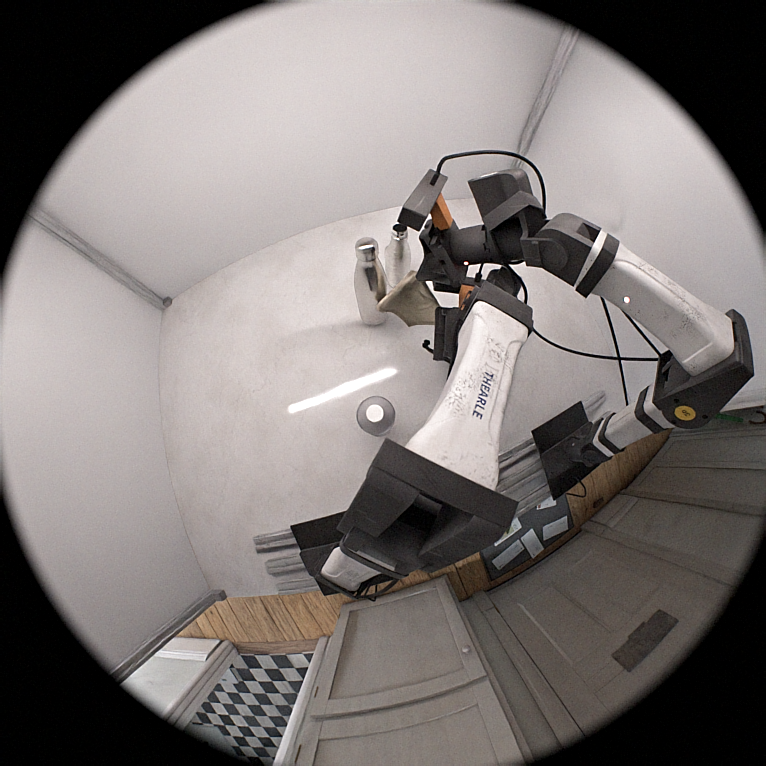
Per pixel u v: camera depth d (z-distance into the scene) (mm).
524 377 565
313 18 132
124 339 424
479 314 212
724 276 186
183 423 525
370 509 136
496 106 360
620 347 546
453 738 218
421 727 265
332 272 634
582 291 198
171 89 145
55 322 212
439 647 574
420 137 453
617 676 261
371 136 422
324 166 475
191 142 251
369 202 658
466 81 291
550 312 615
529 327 217
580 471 471
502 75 270
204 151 285
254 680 830
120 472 321
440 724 263
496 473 136
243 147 326
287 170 443
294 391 552
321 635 1007
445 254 287
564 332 601
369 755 205
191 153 272
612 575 665
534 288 635
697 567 366
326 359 571
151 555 304
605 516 1098
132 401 424
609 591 594
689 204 193
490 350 187
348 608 1005
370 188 603
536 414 543
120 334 409
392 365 568
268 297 616
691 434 1076
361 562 193
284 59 183
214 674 636
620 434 284
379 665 542
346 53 203
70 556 144
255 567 441
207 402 542
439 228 274
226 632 946
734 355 80
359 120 367
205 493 483
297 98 267
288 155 401
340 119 351
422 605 896
